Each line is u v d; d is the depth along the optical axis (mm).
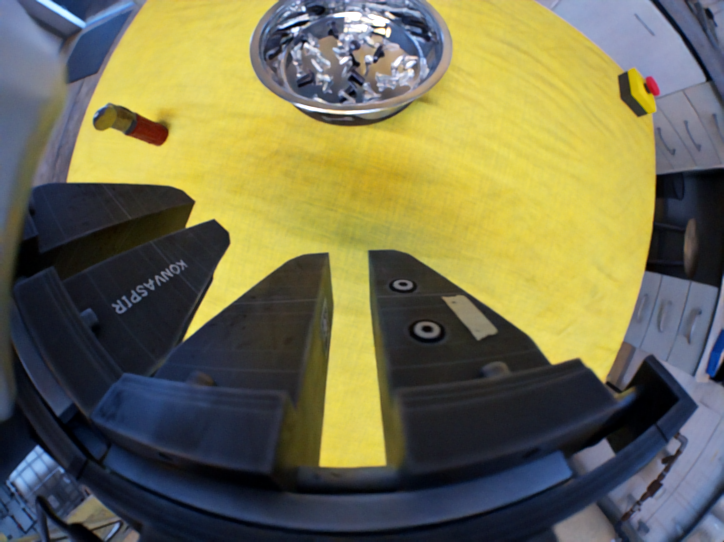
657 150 489
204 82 254
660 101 297
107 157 267
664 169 535
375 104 198
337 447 329
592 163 262
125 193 70
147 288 56
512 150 266
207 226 92
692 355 359
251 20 238
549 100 251
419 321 57
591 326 299
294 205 280
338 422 321
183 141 267
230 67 252
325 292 84
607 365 311
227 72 253
